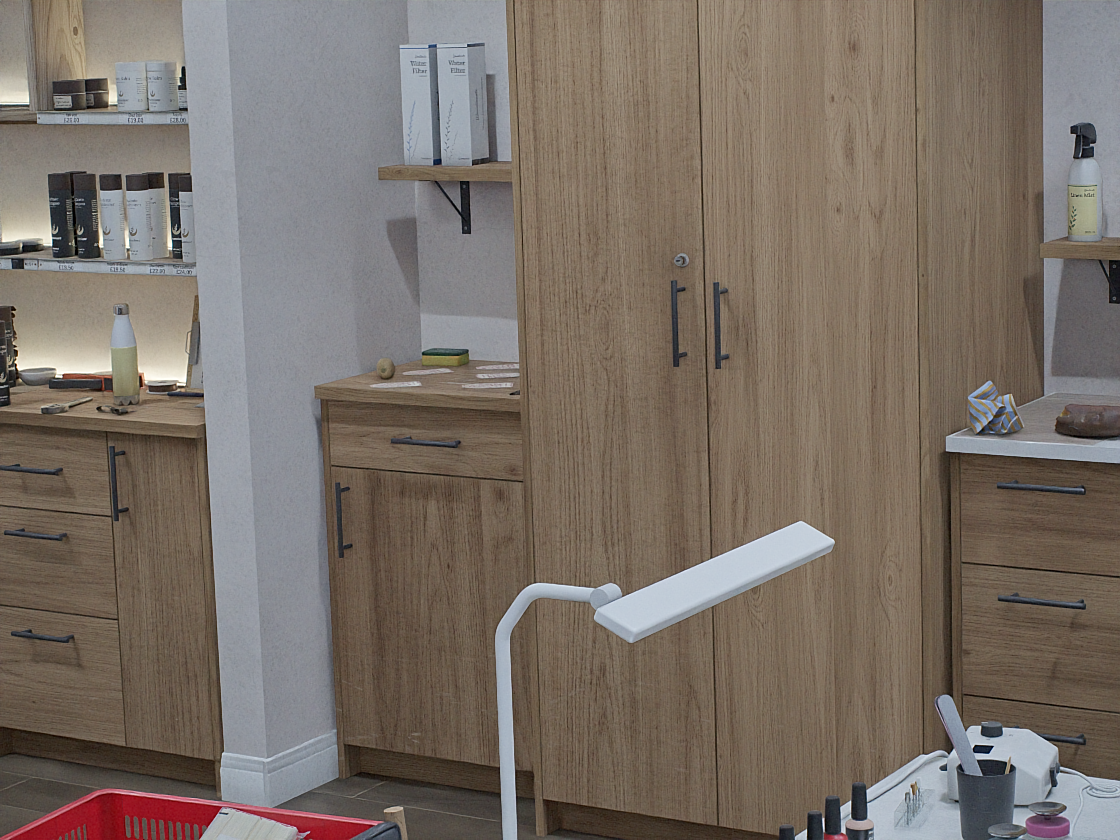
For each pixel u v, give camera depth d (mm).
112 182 6081
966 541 5002
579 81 5226
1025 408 5243
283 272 5769
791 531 2756
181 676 5912
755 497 5167
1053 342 5412
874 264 4956
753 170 5057
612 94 5191
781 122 5010
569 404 5357
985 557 4987
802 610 5152
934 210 4913
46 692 6136
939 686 5062
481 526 5702
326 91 5863
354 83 5950
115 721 6037
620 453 5312
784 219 5039
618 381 5288
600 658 5415
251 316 5682
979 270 5112
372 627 5899
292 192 5780
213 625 5840
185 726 5929
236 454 5727
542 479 5420
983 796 3090
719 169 5094
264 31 5664
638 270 5224
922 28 4831
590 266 5280
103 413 5954
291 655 5873
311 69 5812
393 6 6061
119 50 6249
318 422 5908
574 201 5275
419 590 5815
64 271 6166
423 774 5966
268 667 5804
